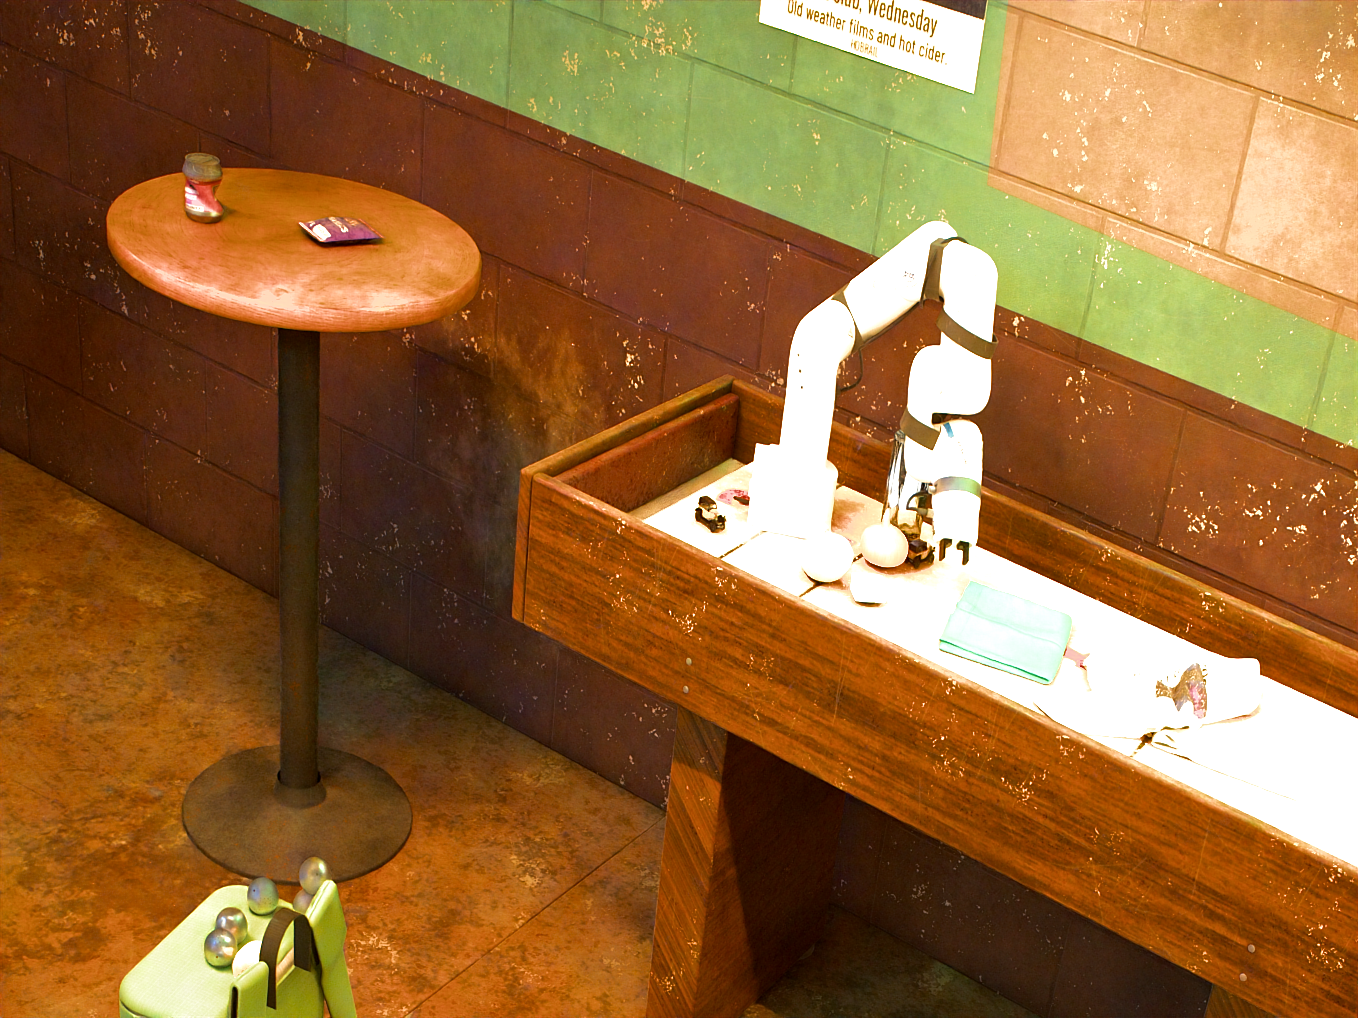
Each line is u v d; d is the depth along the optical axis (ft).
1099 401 10.104
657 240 11.186
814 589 9.455
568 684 12.803
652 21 10.689
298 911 8.201
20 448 14.936
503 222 11.722
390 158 12.003
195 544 14.263
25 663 12.739
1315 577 9.829
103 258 13.684
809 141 10.447
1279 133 9.138
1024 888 11.463
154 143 13.019
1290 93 9.047
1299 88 9.017
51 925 10.720
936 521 9.468
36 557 13.845
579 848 12.244
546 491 9.492
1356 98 8.901
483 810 12.380
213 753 12.323
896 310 9.716
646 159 11.029
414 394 12.599
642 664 9.566
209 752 12.323
